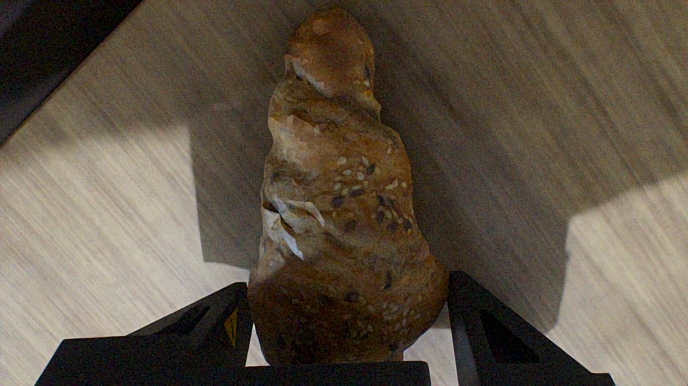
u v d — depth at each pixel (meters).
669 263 0.142
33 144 0.160
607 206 0.140
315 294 0.109
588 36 0.128
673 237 0.140
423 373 0.082
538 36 0.130
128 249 0.167
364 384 0.081
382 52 0.136
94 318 0.177
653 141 0.133
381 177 0.112
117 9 0.198
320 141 0.110
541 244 0.146
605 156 0.136
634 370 0.154
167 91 0.148
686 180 0.135
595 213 0.141
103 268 0.170
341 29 0.112
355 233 0.108
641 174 0.136
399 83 0.138
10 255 0.174
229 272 0.164
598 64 0.130
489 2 0.129
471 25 0.131
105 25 0.203
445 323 0.158
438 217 0.148
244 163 0.152
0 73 0.183
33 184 0.164
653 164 0.135
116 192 0.161
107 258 0.169
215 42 0.142
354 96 0.114
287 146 0.116
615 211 0.140
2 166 0.164
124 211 0.163
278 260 0.115
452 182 0.144
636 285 0.146
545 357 0.107
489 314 0.121
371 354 0.115
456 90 0.136
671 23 0.125
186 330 0.120
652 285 0.145
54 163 0.161
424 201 0.147
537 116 0.135
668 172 0.135
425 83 0.137
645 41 0.127
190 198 0.158
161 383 0.086
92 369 0.091
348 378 0.083
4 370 0.190
